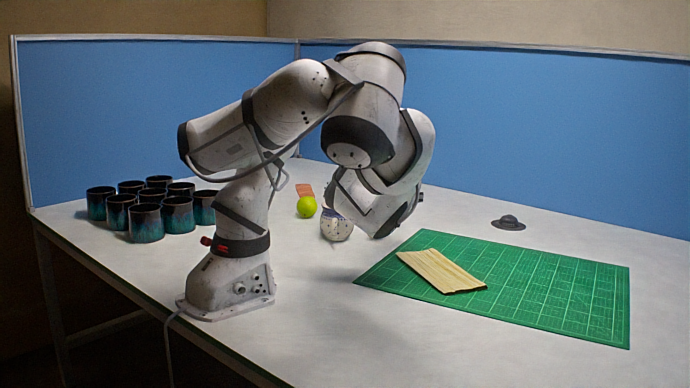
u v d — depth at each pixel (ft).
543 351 2.935
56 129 5.315
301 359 2.830
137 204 4.597
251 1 8.458
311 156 8.142
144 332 7.332
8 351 6.313
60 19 6.094
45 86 5.121
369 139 2.392
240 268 3.331
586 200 5.485
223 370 6.540
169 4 7.287
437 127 6.561
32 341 6.577
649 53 4.712
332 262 4.193
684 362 2.757
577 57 5.245
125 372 6.339
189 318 3.217
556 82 5.452
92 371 6.292
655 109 4.827
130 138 6.049
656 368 2.716
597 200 5.403
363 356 2.878
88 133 5.618
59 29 6.115
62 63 5.212
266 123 2.746
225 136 2.826
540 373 2.717
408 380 2.662
